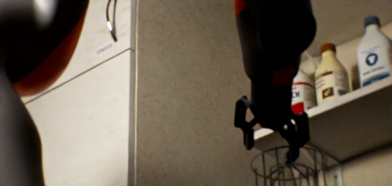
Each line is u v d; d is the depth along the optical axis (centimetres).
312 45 218.1
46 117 191.2
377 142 197.8
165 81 186.0
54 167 182.4
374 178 197.9
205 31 205.4
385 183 195.4
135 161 169.2
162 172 174.3
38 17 130.8
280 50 144.2
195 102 191.9
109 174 169.7
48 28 131.3
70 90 189.0
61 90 191.3
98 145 175.4
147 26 188.0
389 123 190.2
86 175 174.3
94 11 194.3
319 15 208.1
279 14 140.2
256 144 197.1
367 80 190.0
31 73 132.8
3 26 126.1
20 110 121.9
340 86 194.7
